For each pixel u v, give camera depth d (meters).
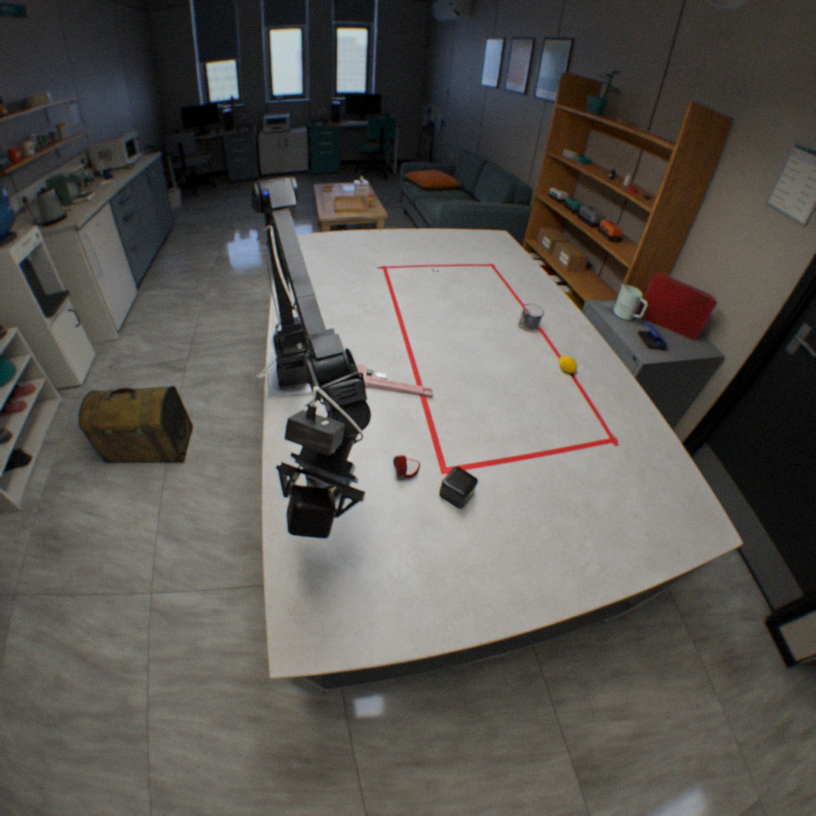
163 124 4.507
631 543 0.840
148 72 3.730
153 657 1.214
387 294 1.500
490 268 1.713
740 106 1.151
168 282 3.036
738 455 1.610
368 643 0.684
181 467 1.829
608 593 0.757
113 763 0.914
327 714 1.161
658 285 1.569
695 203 1.522
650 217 1.564
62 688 1.050
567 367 1.222
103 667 1.146
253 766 1.004
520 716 1.169
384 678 1.084
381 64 4.678
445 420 1.082
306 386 1.124
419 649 0.680
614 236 1.959
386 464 0.974
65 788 0.805
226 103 4.756
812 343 1.165
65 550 1.445
